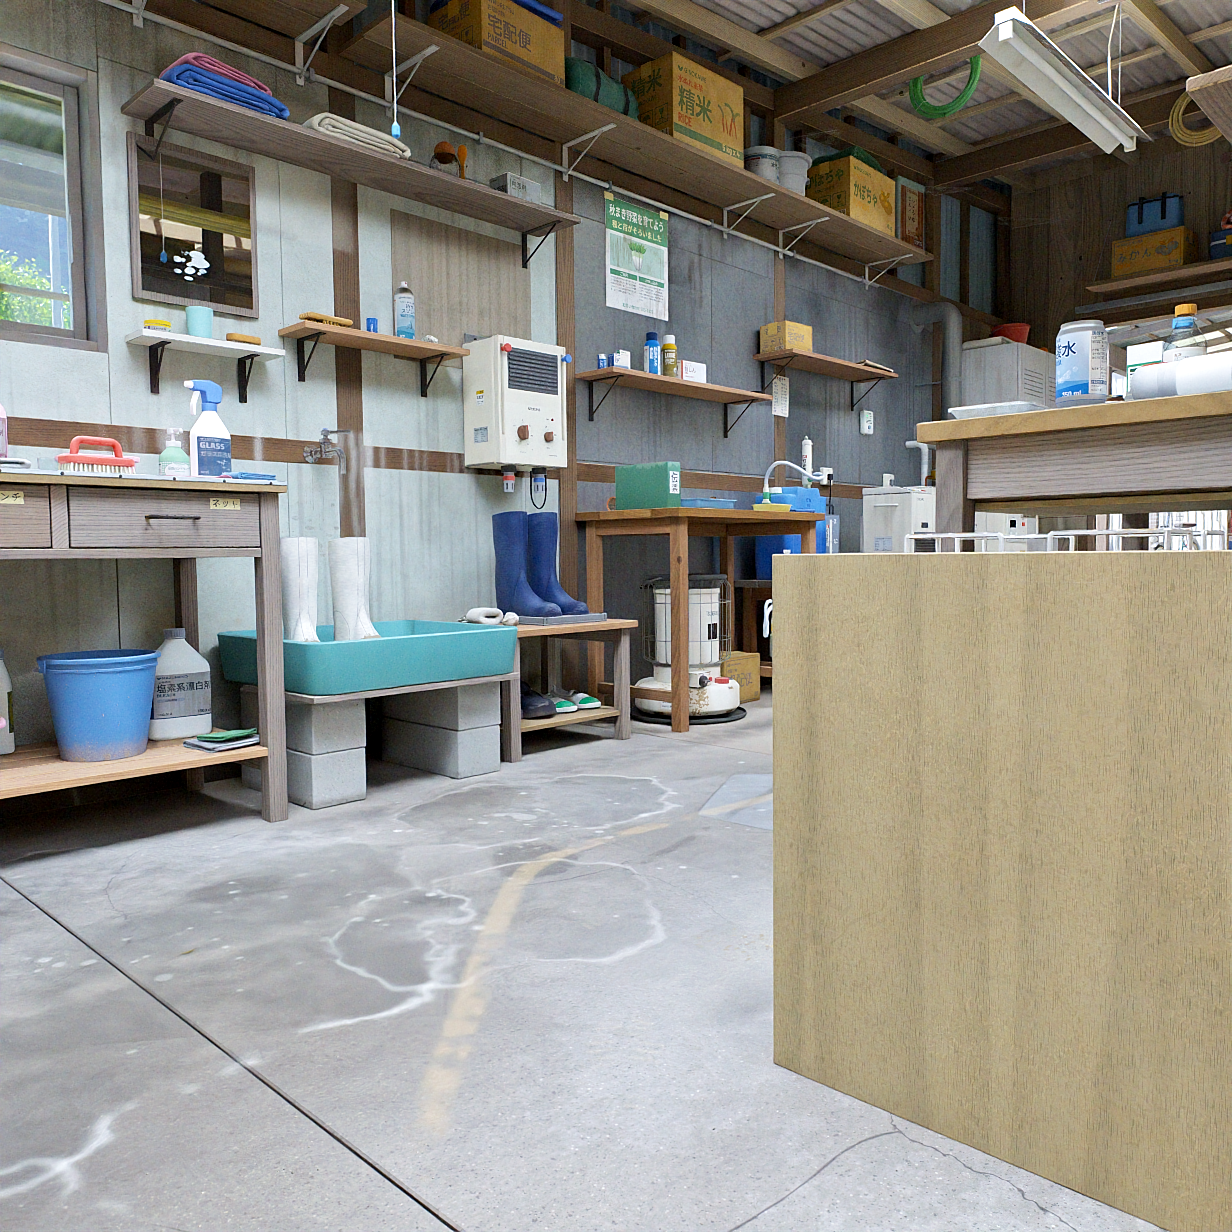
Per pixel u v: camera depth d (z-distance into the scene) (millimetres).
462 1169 1001
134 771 2094
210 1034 1290
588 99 3296
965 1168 993
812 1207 937
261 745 2328
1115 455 1354
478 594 3401
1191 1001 876
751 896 1787
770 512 3727
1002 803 987
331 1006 1366
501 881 1884
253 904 1772
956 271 6166
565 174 3617
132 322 2563
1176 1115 889
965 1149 1025
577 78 3320
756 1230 906
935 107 4110
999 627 981
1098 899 928
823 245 4831
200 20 2663
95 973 1485
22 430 2387
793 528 4028
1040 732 958
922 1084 1063
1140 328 8640
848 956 1120
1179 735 873
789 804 1166
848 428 5095
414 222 3167
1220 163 5615
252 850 2101
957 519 1502
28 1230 917
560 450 3375
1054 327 6290
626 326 3889
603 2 3818
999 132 5582
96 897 1819
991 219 6509
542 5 3157
